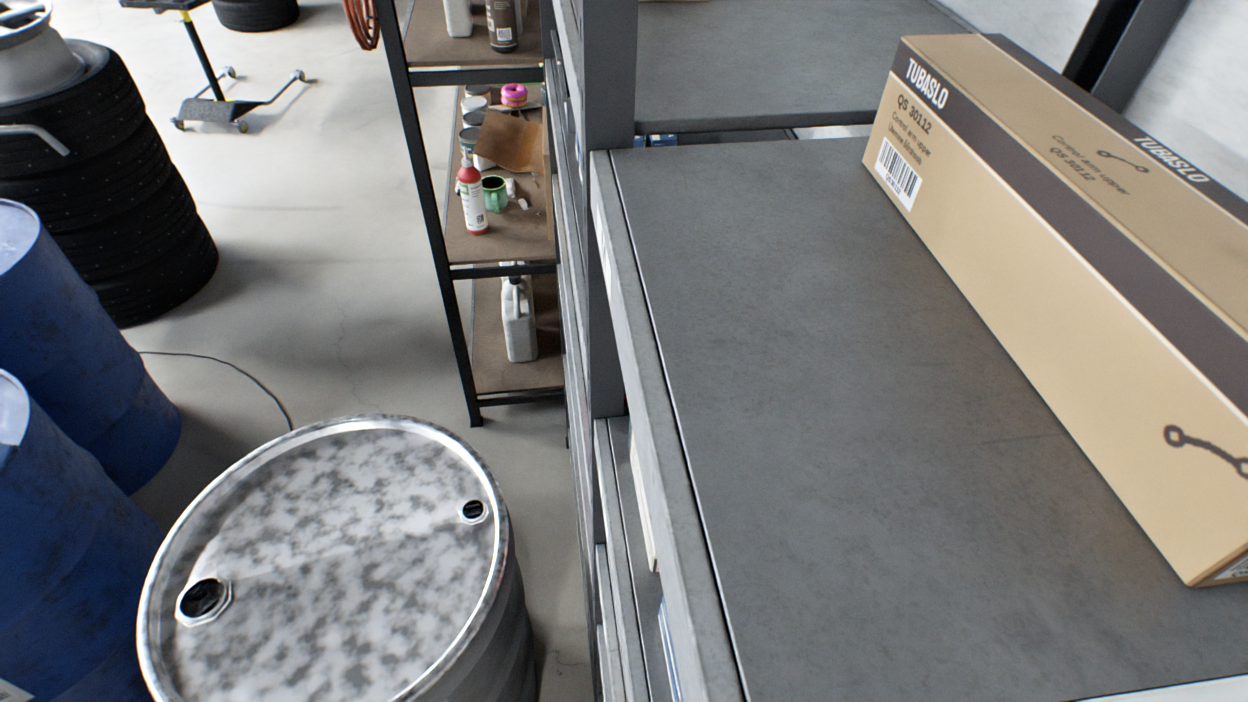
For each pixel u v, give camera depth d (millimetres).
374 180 3653
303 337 2759
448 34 1663
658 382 318
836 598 243
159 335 2749
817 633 234
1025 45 626
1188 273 242
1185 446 244
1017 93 352
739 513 267
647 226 411
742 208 428
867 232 412
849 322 352
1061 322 299
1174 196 281
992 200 338
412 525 1237
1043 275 307
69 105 2231
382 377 2609
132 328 2775
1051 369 307
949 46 399
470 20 1635
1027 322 320
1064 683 224
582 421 1050
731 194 440
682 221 416
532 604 1973
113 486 1638
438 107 4310
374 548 1202
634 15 418
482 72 1549
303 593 1140
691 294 365
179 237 2774
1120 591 247
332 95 4401
